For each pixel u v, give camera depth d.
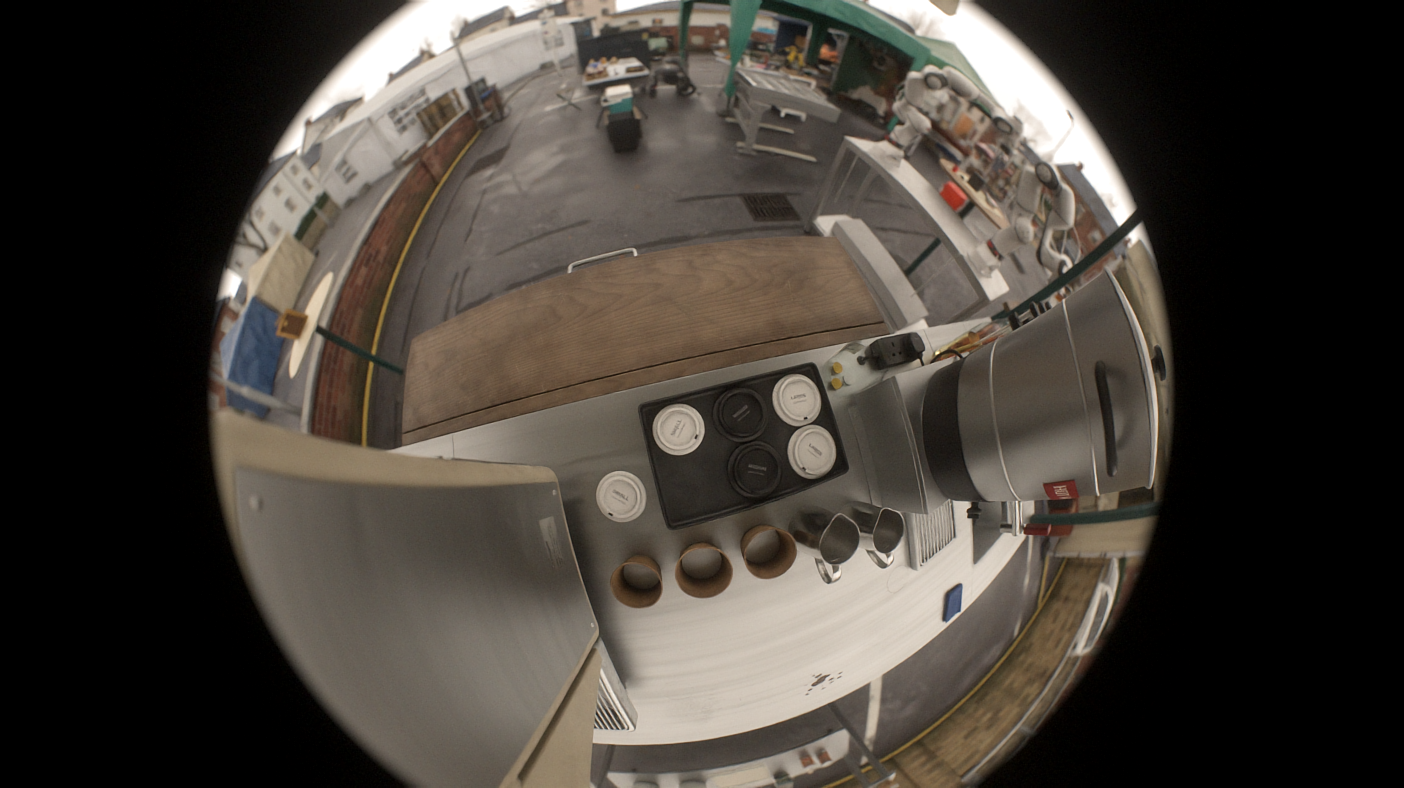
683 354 0.502
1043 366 0.126
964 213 0.929
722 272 0.555
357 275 1.153
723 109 2.354
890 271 1.421
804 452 0.446
